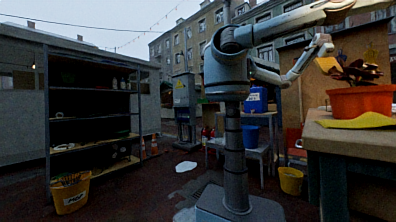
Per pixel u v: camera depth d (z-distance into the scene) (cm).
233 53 69.6
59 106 171.4
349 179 26.7
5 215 120.8
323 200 25.6
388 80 129.5
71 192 119.4
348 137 24.2
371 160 22.0
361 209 25.7
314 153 29.3
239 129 88.4
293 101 180.1
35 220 114.0
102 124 205.8
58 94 171.2
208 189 109.0
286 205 119.4
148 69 388.2
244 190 85.0
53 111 167.2
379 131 27.6
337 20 50.6
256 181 157.4
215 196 100.4
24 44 219.9
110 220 111.0
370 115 33.8
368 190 25.1
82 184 125.9
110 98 215.5
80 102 187.2
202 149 268.0
